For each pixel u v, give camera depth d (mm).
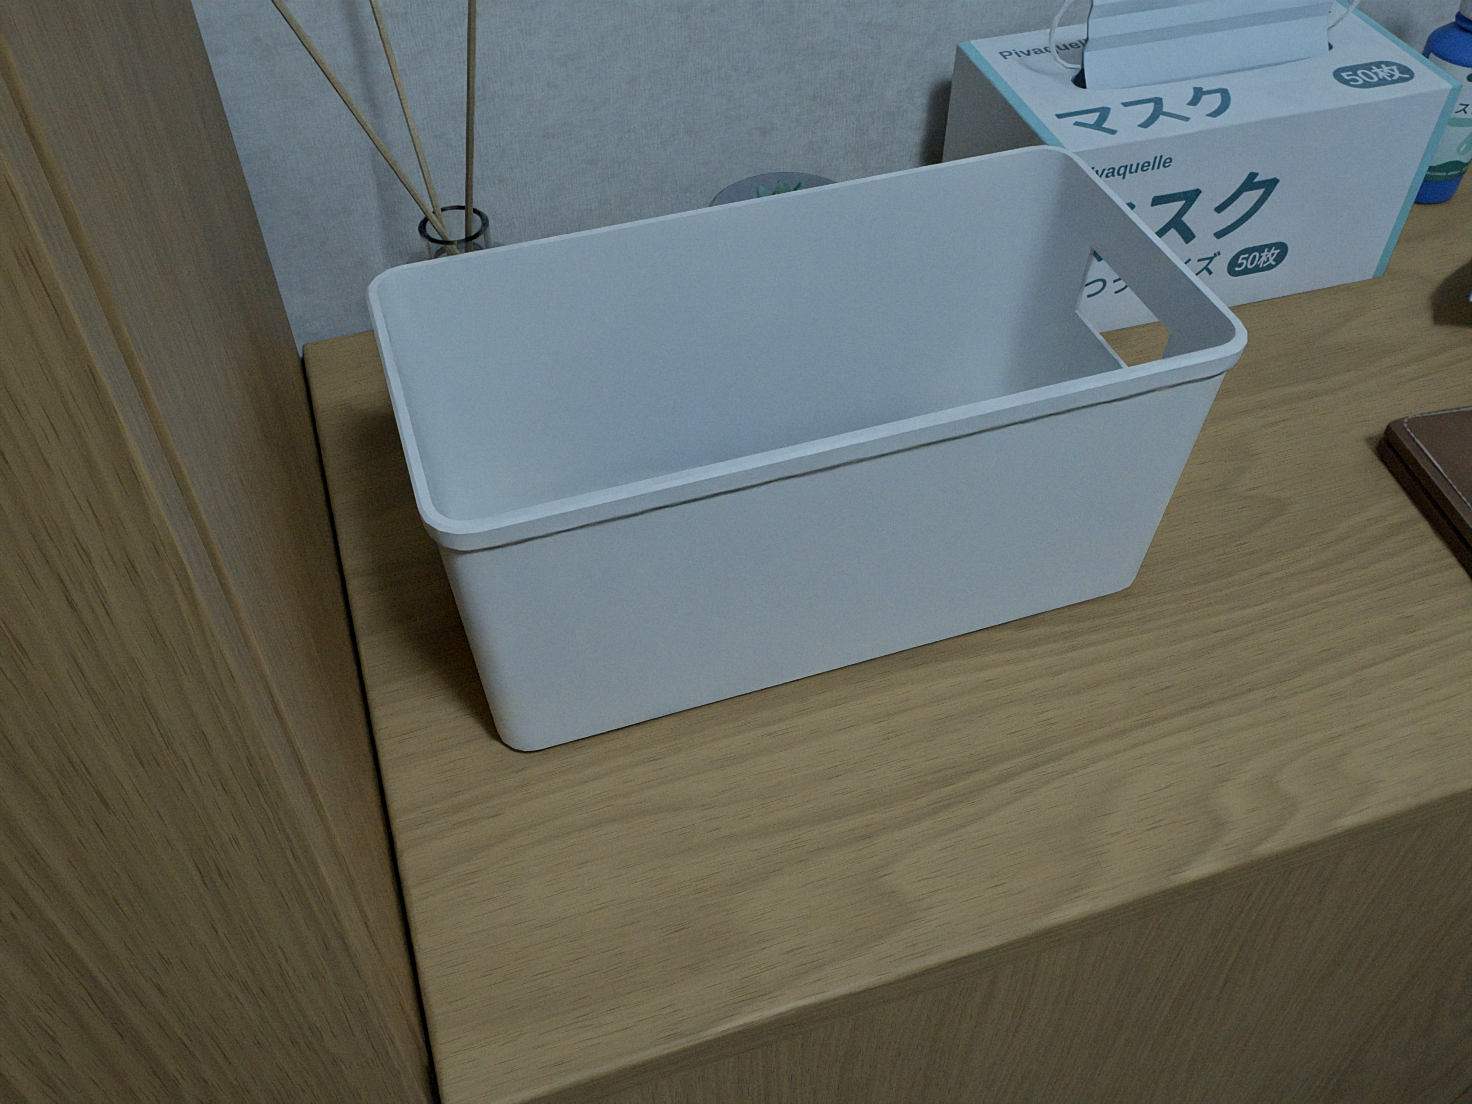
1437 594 499
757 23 579
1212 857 423
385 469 548
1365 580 504
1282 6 573
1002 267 521
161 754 239
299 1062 333
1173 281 443
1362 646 482
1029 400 394
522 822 433
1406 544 517
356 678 475
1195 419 431
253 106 534
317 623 382
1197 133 542
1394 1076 741
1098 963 467
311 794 291
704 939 405
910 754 451
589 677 427
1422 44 712
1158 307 453
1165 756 450
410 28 533
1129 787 441
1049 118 548
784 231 477
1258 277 612
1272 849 426
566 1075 377
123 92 259
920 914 410
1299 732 456
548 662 414
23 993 276
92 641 215
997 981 448
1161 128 542
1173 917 459
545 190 603
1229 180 565
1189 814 434
